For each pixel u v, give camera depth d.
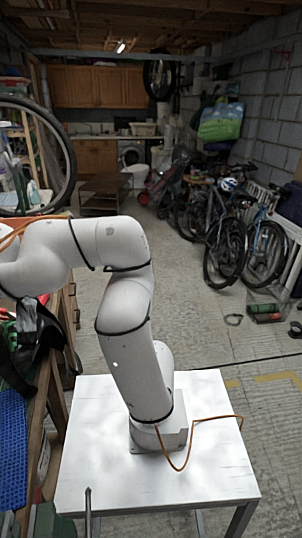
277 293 2.652
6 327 0.809
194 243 3.650
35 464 0.641
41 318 0.752
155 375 0.428
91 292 2.692
